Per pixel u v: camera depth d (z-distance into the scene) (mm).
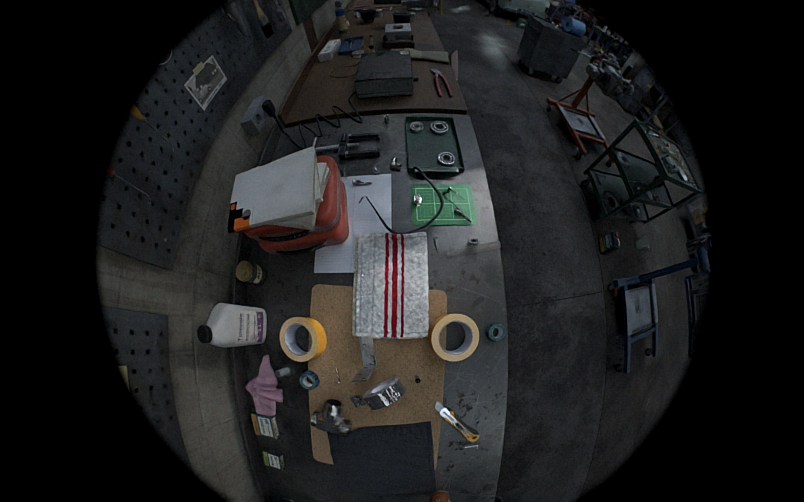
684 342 1137
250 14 355
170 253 308
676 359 1098
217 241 492
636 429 947
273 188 407
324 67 888
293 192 404
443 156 668
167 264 298
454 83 811
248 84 509
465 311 552
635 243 1520
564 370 1256
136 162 192
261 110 570
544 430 1121
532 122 1913
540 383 1244
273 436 423
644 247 1506
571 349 1298
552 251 1516
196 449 232
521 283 1456
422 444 445
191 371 324
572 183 1696
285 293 569
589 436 1038
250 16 347
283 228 460
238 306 442
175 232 323
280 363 514
